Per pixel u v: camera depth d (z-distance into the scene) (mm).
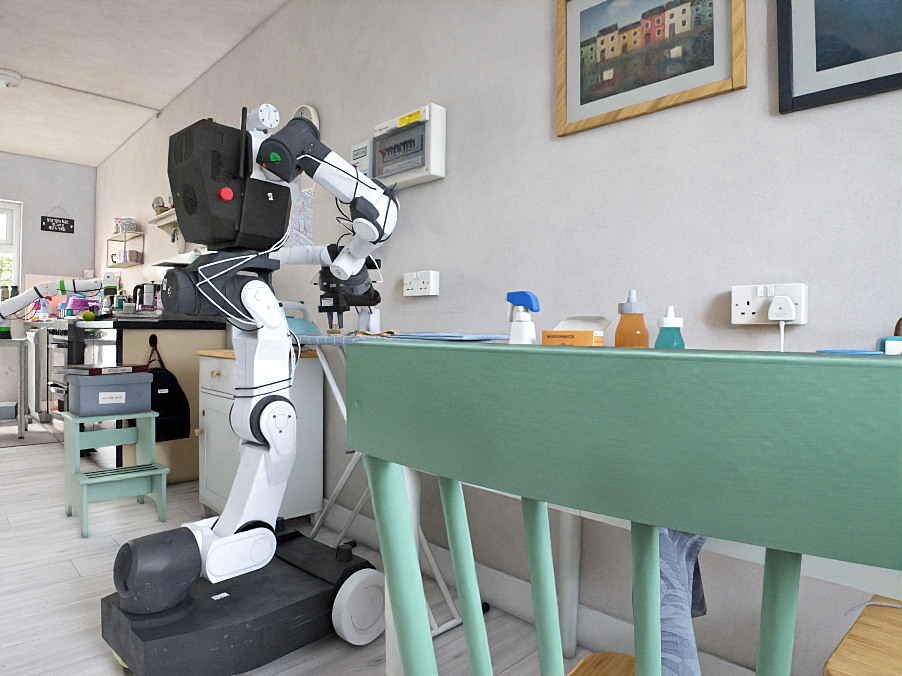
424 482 2043
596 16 1531
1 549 2106
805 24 1163
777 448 236
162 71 3594
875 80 1064
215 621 1333
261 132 1571
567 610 1489
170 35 3138
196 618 1343
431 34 2031
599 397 283
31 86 3776
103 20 2960
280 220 1529
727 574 1285
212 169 1401
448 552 1931
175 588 1352
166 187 4123
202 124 1369
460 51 1924
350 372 430
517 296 1331
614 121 1490
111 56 3374
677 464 260
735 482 245
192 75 3660
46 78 3657
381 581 1584
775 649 252
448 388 351
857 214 1107
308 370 2445
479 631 383
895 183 1060
